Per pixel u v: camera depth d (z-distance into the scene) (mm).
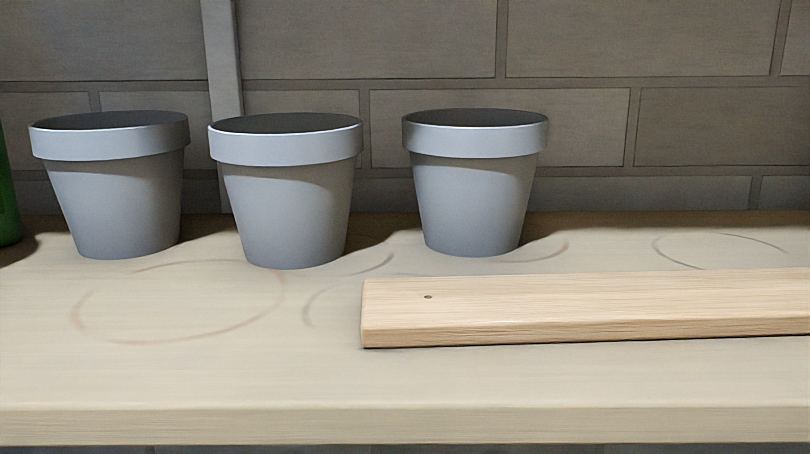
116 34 502
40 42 504
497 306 315
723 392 265
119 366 289
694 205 544
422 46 504
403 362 290
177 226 452
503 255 426
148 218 422
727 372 280
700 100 517
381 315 306
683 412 260
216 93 502
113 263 417
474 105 518
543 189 540
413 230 480
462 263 412
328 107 519
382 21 499
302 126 456
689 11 496
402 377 278
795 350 298
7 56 508
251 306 350
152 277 392
